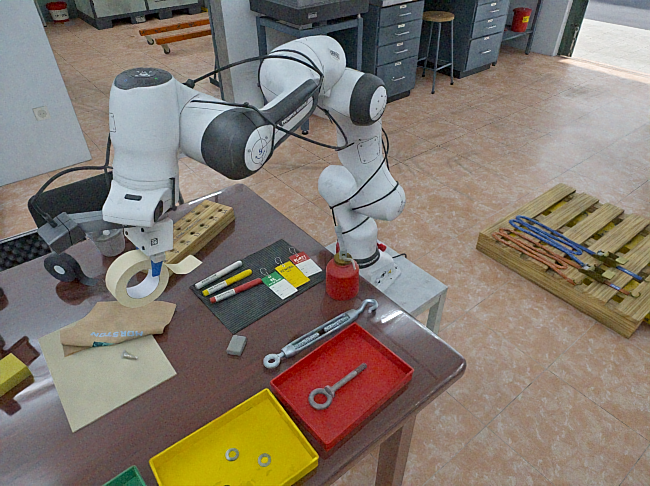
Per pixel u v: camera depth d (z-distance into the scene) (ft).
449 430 5.404
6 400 2.998
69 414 2.901
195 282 3.861
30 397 3.014
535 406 5.635
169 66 16.273
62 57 17.286
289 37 12.509
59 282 3.882
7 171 9.856
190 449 2.713
